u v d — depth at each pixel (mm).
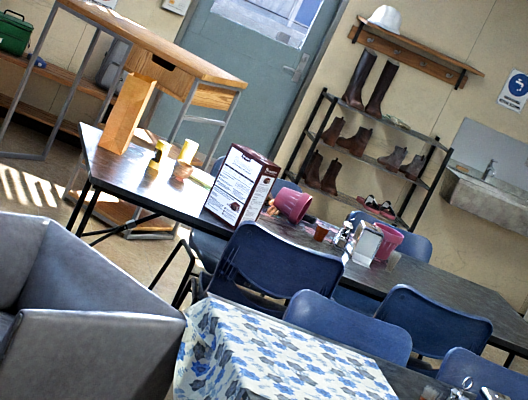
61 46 8891
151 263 7270
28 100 8954
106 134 5684
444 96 9424
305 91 9245
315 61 9198
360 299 6461
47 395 3702
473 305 6001
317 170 9219
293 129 9310
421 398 4075
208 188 5851
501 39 9377
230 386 3744
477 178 9613
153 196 5265
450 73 9361
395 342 4640
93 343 3742
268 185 5348
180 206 5308
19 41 8506
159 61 7709
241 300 5341
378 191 9538
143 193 5239
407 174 9221
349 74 9267
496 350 8926
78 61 8937
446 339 5439
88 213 5480
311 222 6110
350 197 9472
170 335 3977
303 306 4573
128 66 7507
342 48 9208
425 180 9574
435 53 9044
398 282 5763
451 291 6077
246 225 5221
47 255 4264
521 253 9855
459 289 6199
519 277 9906
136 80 5636
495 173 9459
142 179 5458
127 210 7828
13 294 4220
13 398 3613
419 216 9255
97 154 5524
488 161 9609
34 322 3540
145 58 7459
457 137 9520
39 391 3672
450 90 9419
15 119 8970
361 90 9126
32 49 8865
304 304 4574
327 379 4043
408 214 9624
